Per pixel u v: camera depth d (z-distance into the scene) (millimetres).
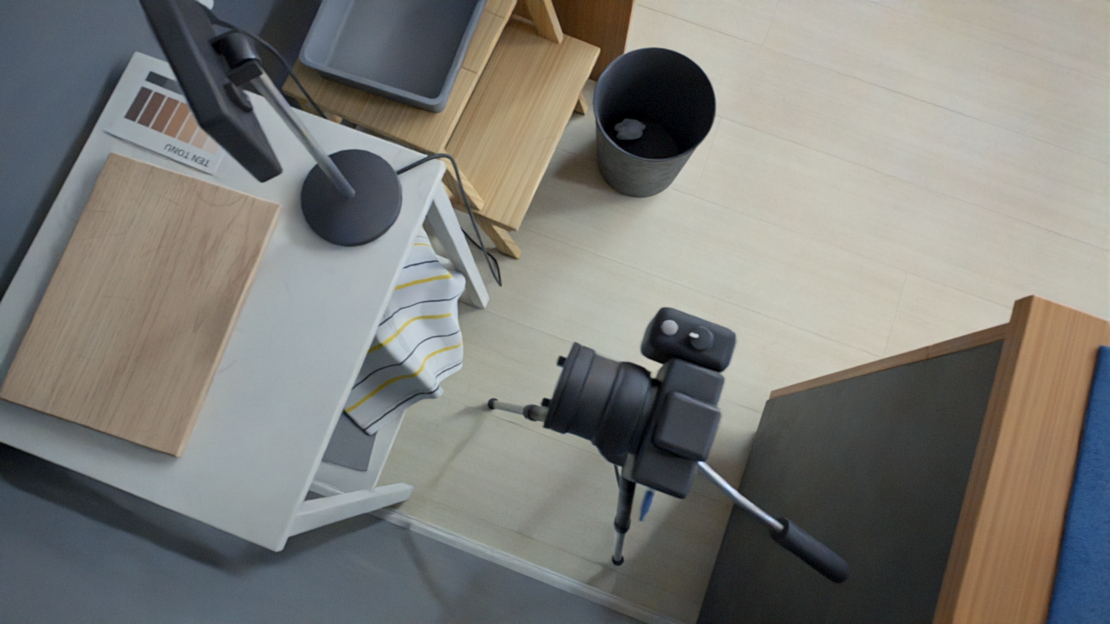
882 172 1624
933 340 1550
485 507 1477
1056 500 613
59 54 792
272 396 785
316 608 764
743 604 1136
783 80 1666
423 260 1170
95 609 567
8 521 679
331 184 817
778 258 1584
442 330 1222
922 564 681
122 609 585
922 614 652
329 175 744
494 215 1338
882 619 716
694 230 1595
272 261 814
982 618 594
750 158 1629
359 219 810
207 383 776
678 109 1536
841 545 867
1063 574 598
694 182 1617
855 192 1614
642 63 1431
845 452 956
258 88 567
